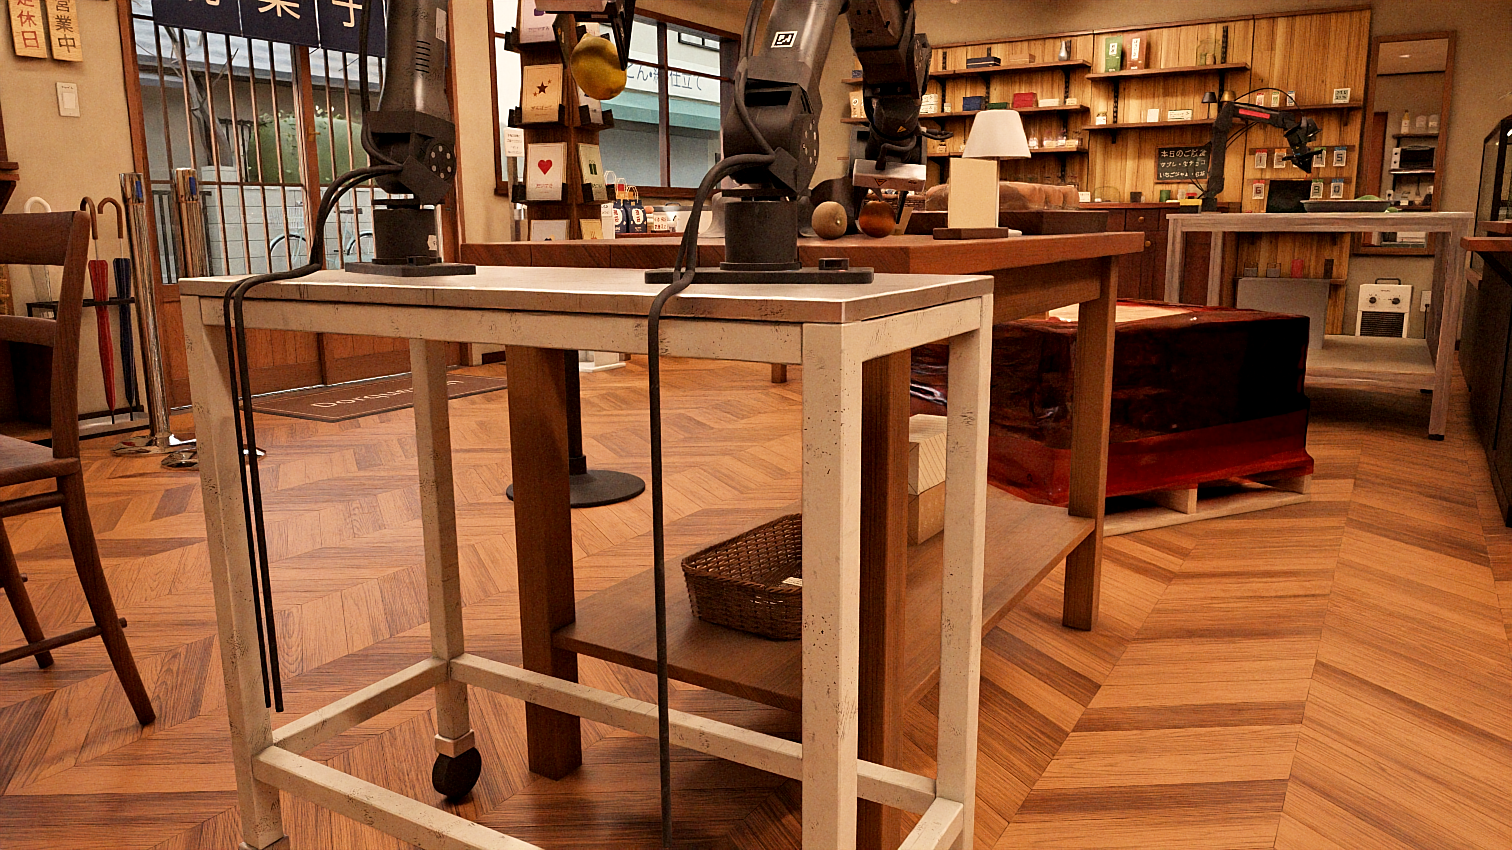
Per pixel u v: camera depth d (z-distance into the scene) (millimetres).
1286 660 1822
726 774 1466
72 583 2264
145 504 2909
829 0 928
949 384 950
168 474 3260
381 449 3600
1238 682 1738
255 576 997
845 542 709
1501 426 2964
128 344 4026
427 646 1917
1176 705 1659
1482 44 5730
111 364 3884
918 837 959
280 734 1161
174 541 2565
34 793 1419
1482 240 2551
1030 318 1667
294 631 1991
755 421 4049
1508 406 2842
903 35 1171
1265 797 1390
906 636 1387
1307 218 3695
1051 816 1353
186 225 3281
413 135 1047
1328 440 3618
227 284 992
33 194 3782
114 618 1562
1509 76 5691
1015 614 2050
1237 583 2210
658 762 1500
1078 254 1513
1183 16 6508
